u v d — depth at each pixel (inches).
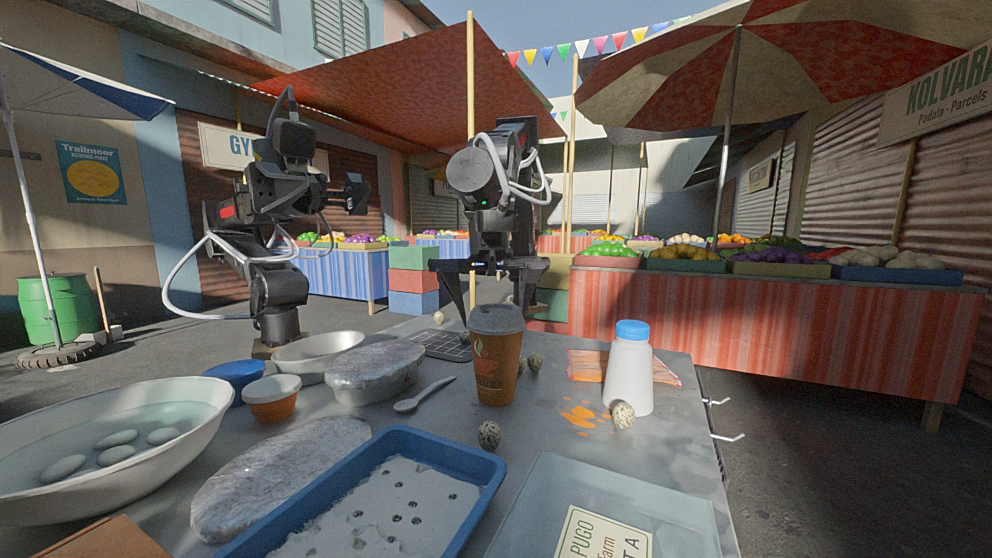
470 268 18.28
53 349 99.04
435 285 156.31
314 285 163.19
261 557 8.79
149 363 98.74
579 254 93.10
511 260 18.80
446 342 25.76
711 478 12.15
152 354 105.53
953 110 89.72
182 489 11.62
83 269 128.28
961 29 71.76
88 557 5.82
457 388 18.78
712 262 77.66
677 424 15.43
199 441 11.52
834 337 69.52
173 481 11.98
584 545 7.80
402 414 16.21
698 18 66.76
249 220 21.92
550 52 161.00
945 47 79.20
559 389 18.68
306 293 23.54
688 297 80.05
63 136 121.66
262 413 15.20
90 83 99.59
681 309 81.09
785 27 91.34
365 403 16.89
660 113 131.99
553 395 18.02
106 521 6.56
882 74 93.50
